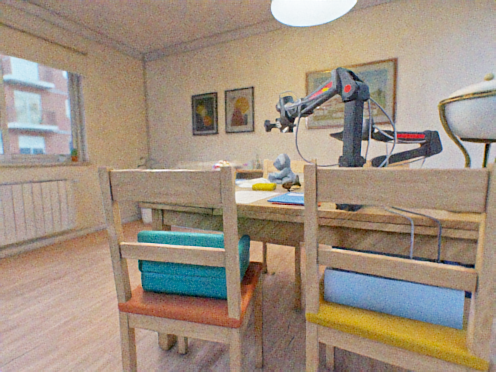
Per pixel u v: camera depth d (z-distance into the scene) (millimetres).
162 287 824
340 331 705
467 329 646
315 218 675
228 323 716
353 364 1124
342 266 673
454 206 536
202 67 3480
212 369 1111
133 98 3759
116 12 2741
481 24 2220
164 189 693
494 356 1155
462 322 644
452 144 2384
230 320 715
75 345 1269
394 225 723
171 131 3817
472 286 549
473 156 2326
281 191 1250
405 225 711
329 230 849
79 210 3088
